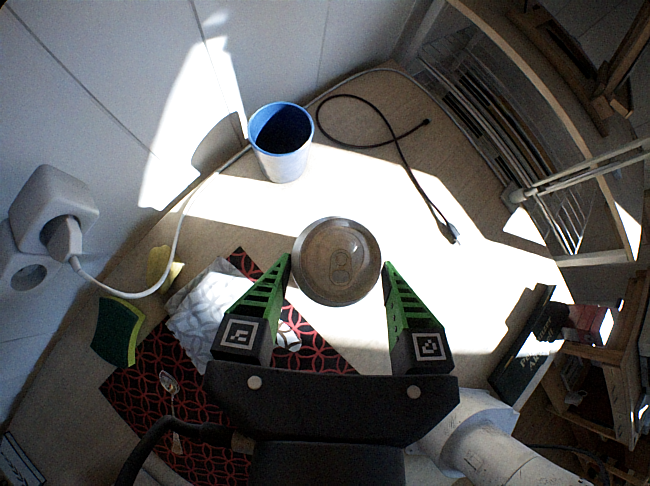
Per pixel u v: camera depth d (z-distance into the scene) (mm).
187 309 264
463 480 1023
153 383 271
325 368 306
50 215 118
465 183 370
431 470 307
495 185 380
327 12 214
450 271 348
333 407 79
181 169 284
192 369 281
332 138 342
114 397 256
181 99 193
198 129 249
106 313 250
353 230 166
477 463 196
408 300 141
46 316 217
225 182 319
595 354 568
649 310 442
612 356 494
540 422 1139
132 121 167
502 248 367
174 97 184
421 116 374
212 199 314
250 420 73
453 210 360
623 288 694
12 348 168
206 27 143
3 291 101
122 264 286
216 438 78
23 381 218
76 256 139
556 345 368
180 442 254
